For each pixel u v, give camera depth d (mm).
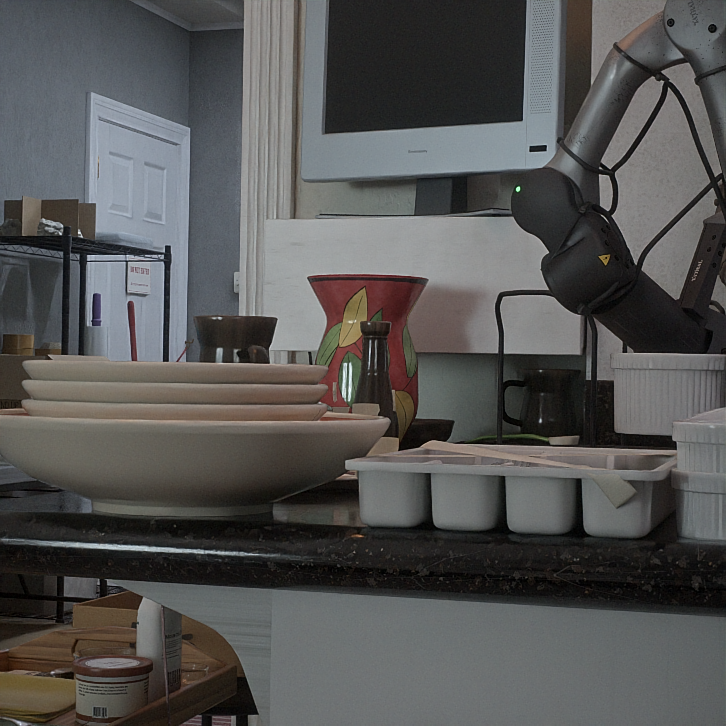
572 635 1139
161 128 7192
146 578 1213
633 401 1465
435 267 2362
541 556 1115
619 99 1522
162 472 1159
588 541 1118
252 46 2668
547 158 2326
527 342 2320
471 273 2346
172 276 7365
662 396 1447
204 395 1187
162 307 7276
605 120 1527
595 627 1134
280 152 2651
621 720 1128
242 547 1179
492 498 1148
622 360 1472
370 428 1228
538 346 2315
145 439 1138
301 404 1242
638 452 1422
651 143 2314
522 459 1214
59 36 6312
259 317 1619
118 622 2101
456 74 2412
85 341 5892
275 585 1180
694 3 1452
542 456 1323
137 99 6986
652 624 1122
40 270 6196
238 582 1188
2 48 5902
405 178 2462
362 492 1171
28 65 6085
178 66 7391
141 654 1791
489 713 1156
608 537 1126
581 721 1136
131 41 6921
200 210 7480
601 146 1537
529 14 2349
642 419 1457
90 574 1226
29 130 6099
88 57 6546
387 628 1179
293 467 1189
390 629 1179
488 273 2338
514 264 2327
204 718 2330
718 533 1115
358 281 2157
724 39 1444
